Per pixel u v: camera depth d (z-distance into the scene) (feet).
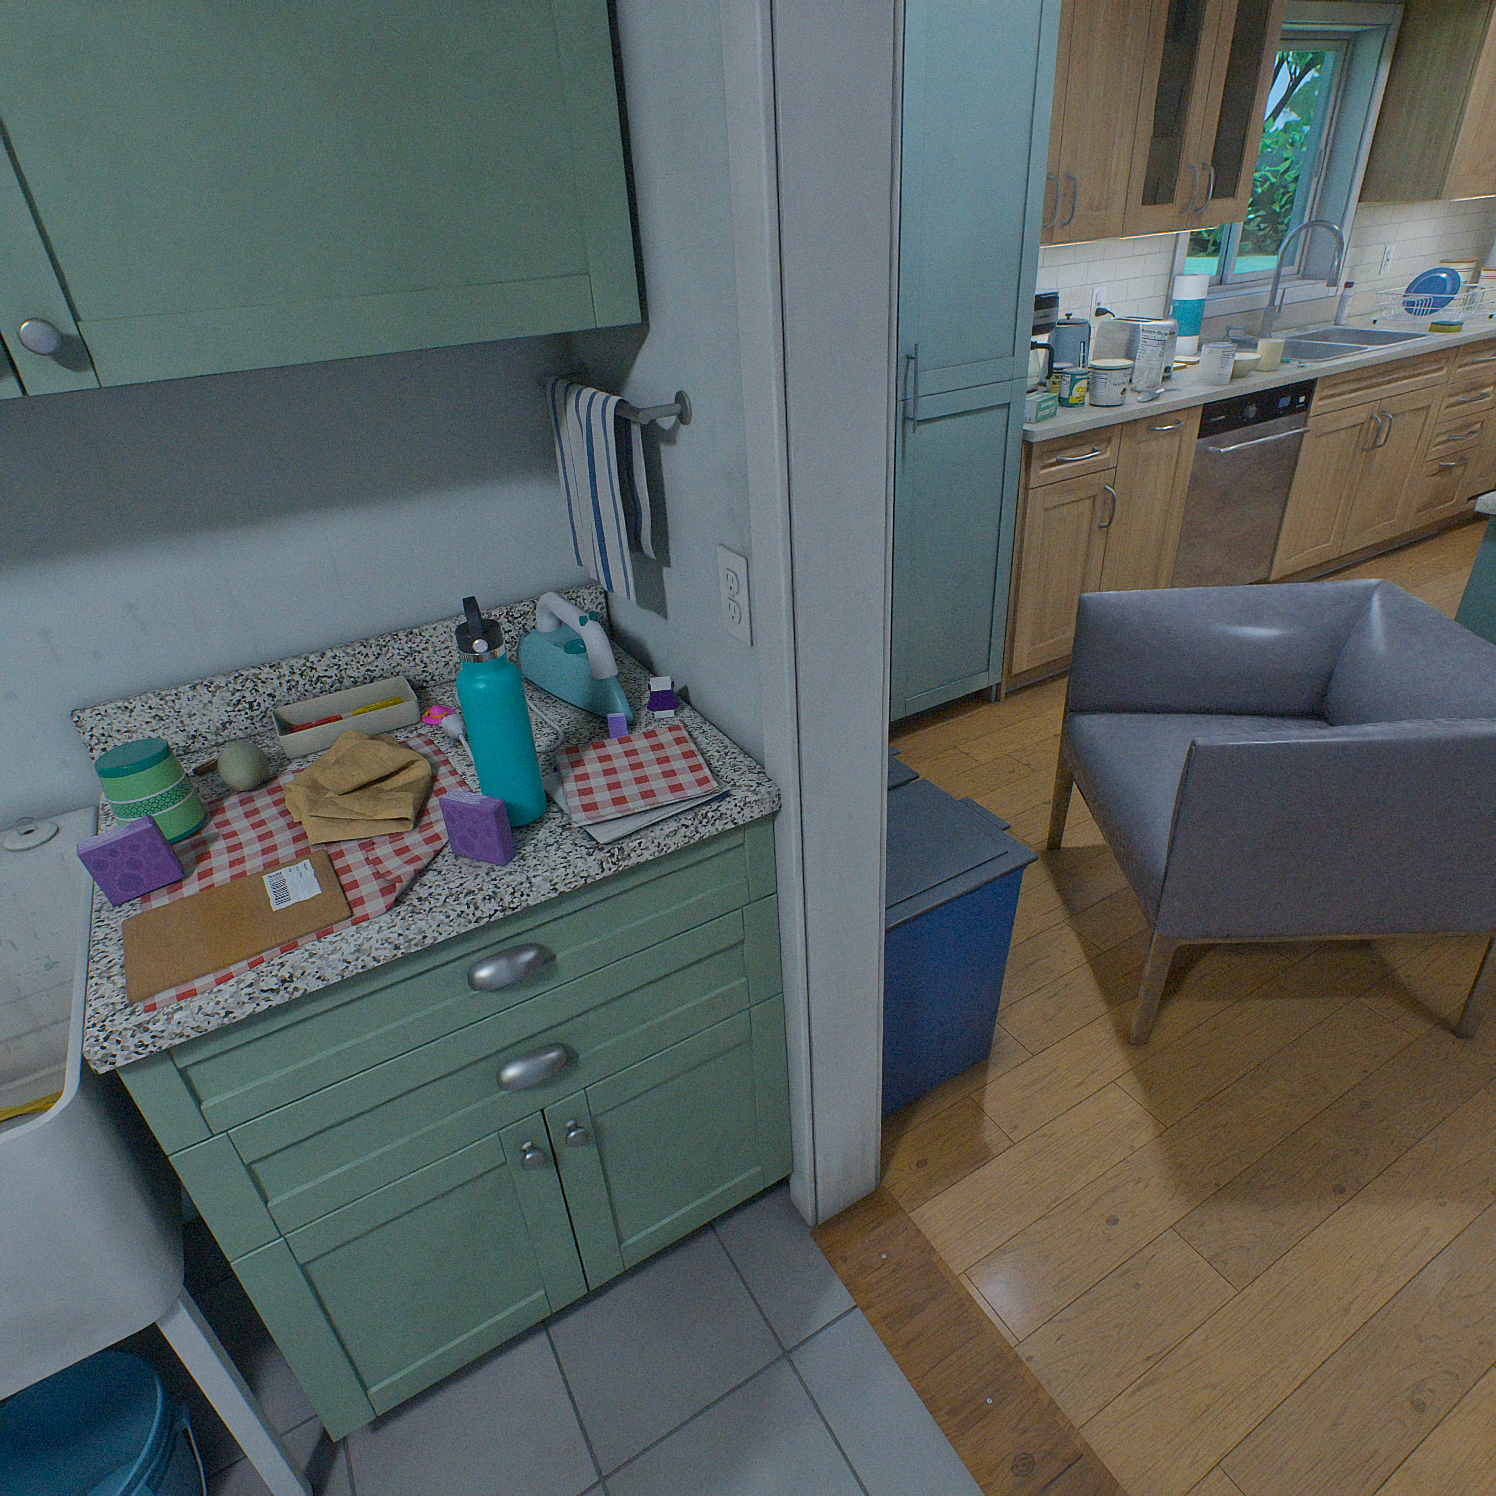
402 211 3.106
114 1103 3.164
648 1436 4.404
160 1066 3.010
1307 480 11.583
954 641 9.603
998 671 10.117
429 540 4.589
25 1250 2.889
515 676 3.425
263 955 3.110
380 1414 4.245
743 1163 4.942
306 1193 3.520
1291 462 11.261
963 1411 4.403
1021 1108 5.834
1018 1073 6.063
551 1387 4.612
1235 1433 4.284
